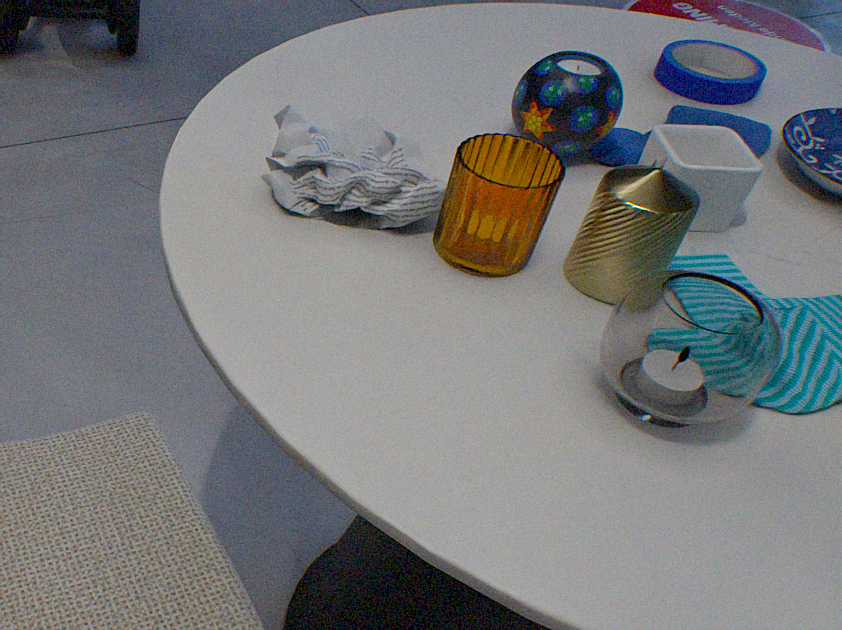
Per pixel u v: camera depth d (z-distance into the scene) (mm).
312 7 2934
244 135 884
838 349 669
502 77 978
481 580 535
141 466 987
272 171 793
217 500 1525
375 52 1015
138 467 987
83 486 965
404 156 836
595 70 824
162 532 927
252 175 834
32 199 2141
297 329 685
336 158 770
